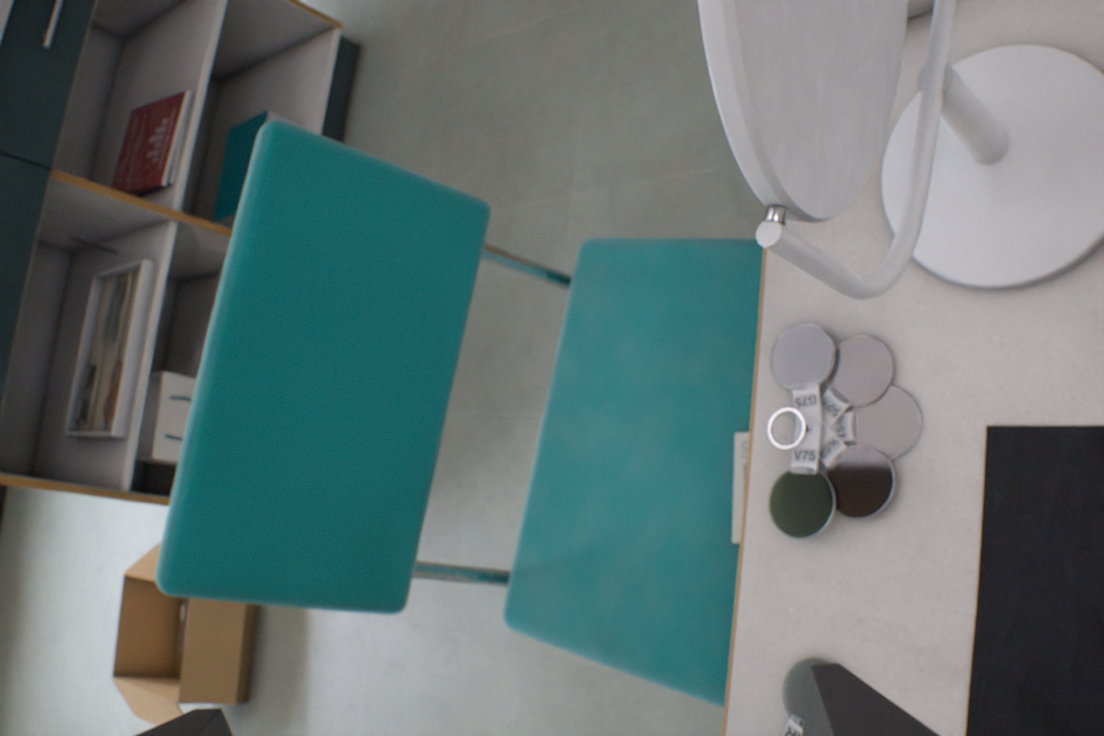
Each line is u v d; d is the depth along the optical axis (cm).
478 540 173.7
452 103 204.7
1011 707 45.1
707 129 159.3
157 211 188.5
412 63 217.6
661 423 95.5
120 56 233.9
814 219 35.6
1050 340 47.7
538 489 104.1
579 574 98.2
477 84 200.6
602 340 102.5
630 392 98.8
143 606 226.4
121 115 223.6
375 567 90.7
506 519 170.4
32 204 167.2
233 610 204.7
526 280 179.2
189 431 79.7
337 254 86.2
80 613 272.9
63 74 171.4
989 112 46.0
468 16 207.8
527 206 183.1
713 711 137.1
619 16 177.9
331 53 221.8
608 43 178.3
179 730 12.7
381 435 90.3
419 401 92.7
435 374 93.7
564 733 153.0
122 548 262.1
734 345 92.0
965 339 50.7
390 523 91.5
